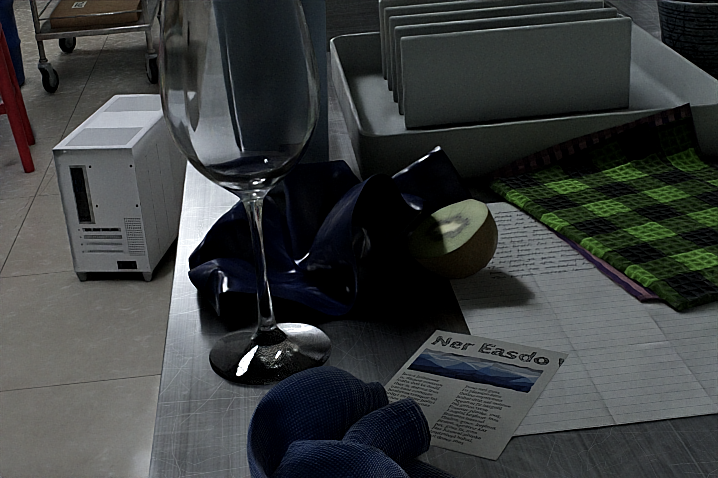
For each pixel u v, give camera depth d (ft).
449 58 3.153
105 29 14.789
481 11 3.377
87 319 8.913
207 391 1.999
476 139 2.798
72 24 14.992
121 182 9.135
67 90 15.209
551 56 3.179
